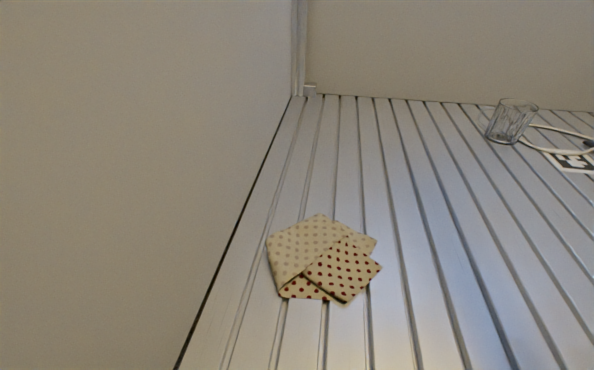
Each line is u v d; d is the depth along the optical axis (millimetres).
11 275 129
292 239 421
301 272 388
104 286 188
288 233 427
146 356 247
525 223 476
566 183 564
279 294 365
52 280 150
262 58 516
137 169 208
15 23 120
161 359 274
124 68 184
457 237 450
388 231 458
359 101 880
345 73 874
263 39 509
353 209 498
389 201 534
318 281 373
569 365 309
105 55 168
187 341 1171
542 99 833
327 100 883
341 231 434
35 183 135
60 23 139
